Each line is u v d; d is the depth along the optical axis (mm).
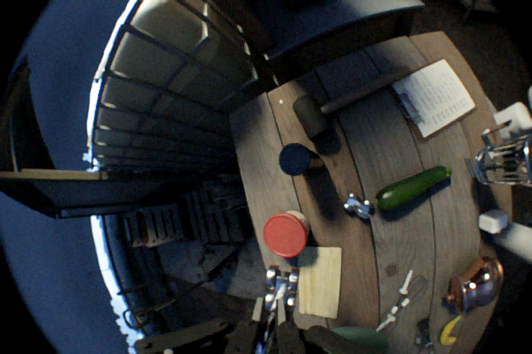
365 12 240
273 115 428
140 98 354
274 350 1244
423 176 219
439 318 150
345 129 333
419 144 248
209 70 351
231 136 817
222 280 1614
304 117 323
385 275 267
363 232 306
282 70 456
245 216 1418
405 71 230
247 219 1425
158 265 2692
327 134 337
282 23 360
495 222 91
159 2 156
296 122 392
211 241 1511
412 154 257
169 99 421
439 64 192
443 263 191
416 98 241
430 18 525
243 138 472
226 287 1585
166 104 437
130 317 9477
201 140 788
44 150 560
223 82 414
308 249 355
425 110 232
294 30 341
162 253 2485
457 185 194
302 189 381
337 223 337
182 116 536
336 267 320
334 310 307
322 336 56
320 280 338
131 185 1038
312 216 367
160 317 3480
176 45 256
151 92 357
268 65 678
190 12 240
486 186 141
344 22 272
